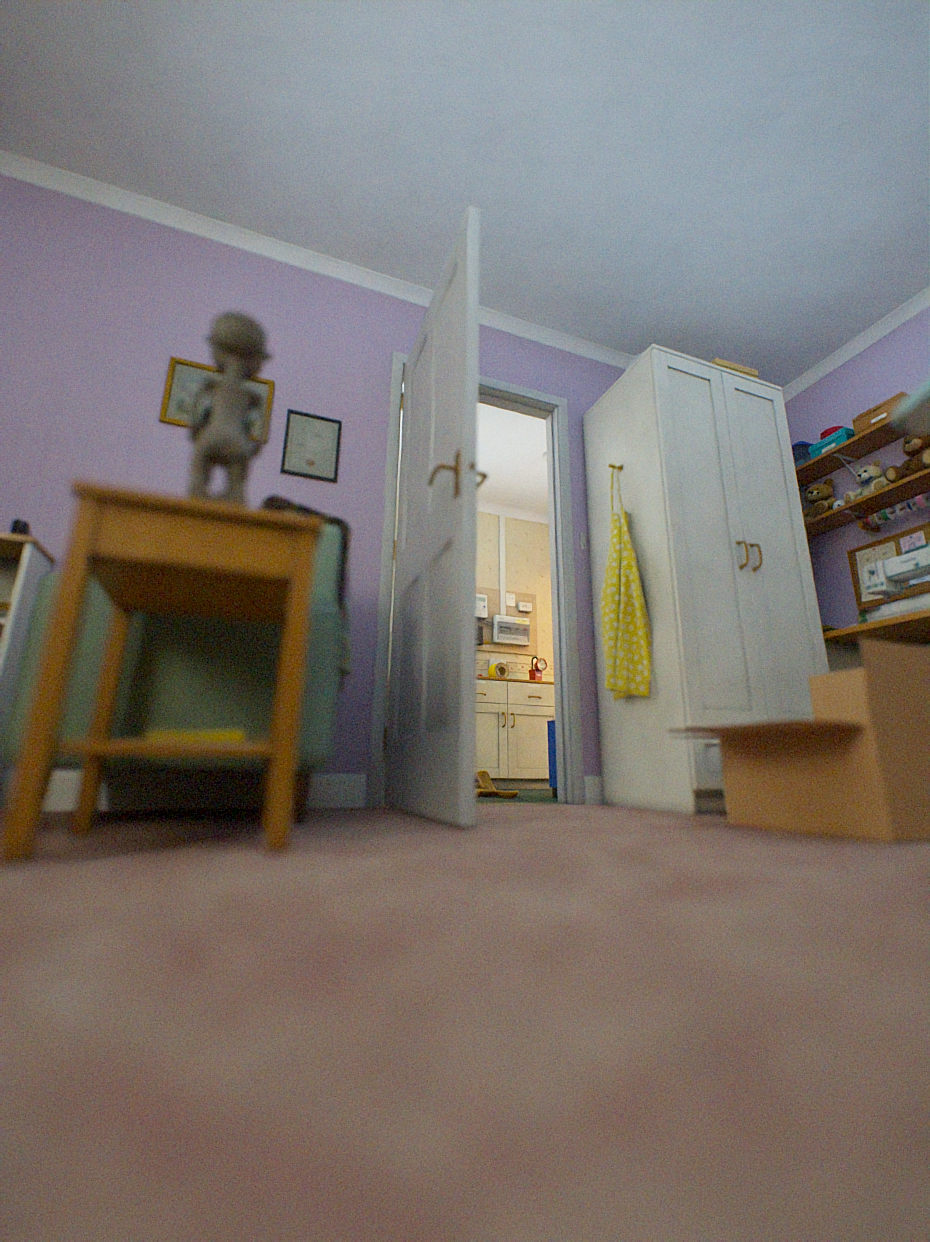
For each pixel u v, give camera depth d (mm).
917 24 1755
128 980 382
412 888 685
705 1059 288
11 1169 202
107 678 1219
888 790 1220
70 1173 202
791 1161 213
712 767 1982
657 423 2343
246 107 2001
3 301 2047
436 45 1822
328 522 1738
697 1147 220
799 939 497
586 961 432
